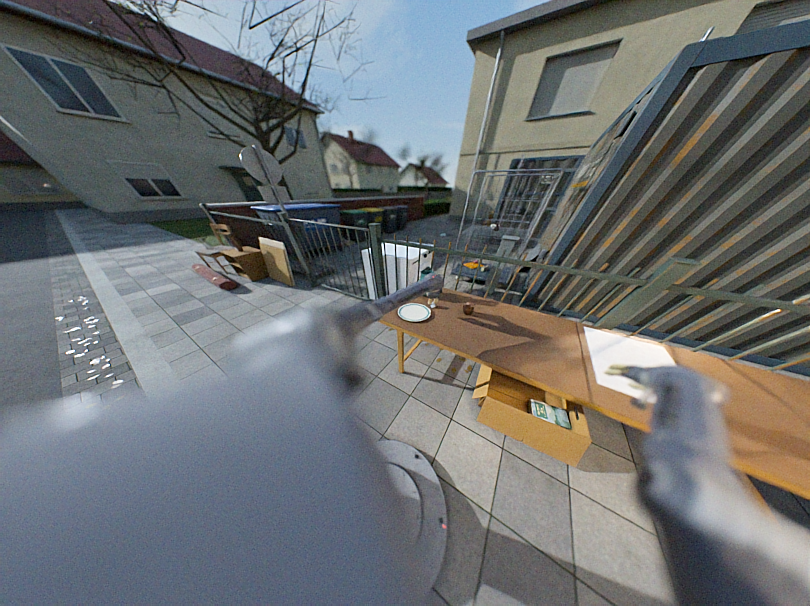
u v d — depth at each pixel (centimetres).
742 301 71.2
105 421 10.0
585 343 87.5
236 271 290.2
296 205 332.3
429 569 66.8
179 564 6.2
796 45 83.0
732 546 18.5
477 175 662.7
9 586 5.9
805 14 310.7
